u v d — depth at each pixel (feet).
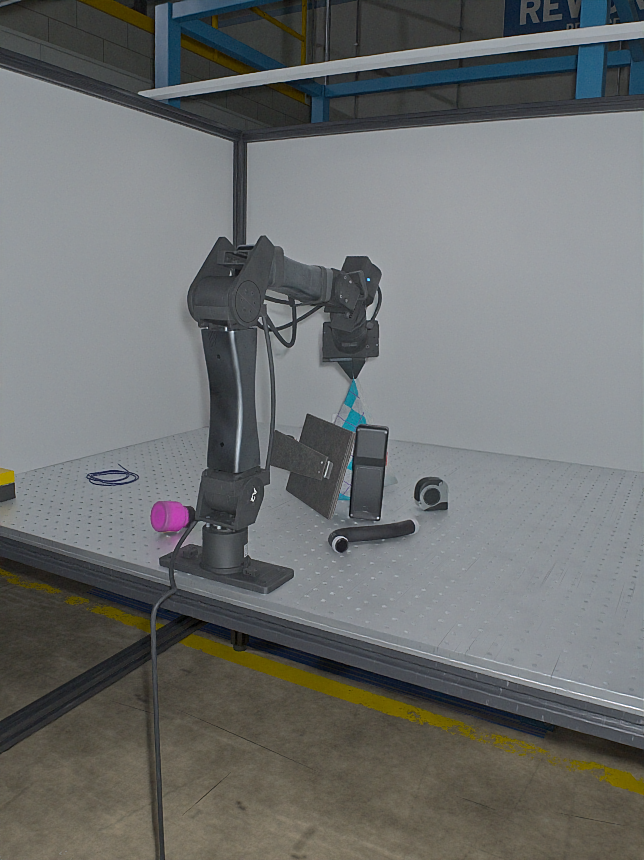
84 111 4.922
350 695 6.579
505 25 16.625
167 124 5.685
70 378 5.117
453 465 5.384
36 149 4.611
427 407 6.073
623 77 15.679
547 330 5.484
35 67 4.429
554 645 2.612
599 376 5.349
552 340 5.478
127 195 5.396
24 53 11.586
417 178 5.793
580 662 2.489
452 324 5.849
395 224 5.950
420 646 2.628
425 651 2.621
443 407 6.003
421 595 3.036
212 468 3.144
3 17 11.156
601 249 5.197
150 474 4.891
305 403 6.661
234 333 2.938
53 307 4.904
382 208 5.983
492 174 5.494
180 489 4.547
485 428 5.853
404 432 6.215
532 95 16.728
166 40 7.077
